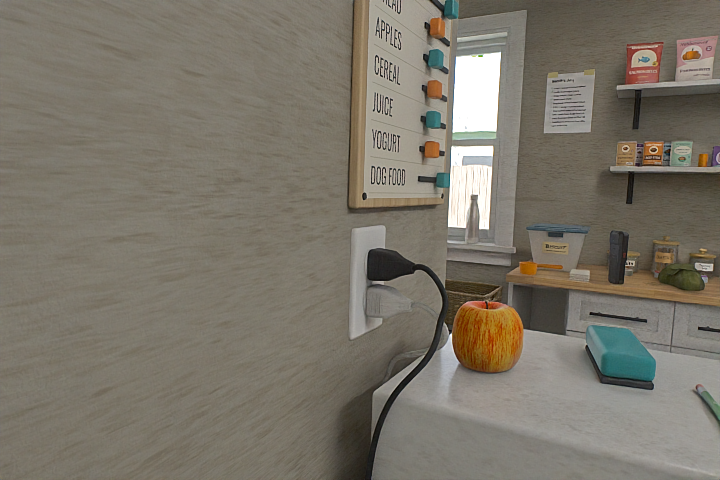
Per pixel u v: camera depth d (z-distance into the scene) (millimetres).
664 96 2203
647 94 2183
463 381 500
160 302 300
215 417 349
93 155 256
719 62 2099
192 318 323
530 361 564
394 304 508
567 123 2400
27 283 233
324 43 431
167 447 313
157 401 304
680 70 2063
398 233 597
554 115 2425
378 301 512
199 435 336
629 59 2151
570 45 2371
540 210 2492
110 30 259
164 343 305
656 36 2201
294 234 414
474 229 2647
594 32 2317
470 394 468
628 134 2281
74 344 255
